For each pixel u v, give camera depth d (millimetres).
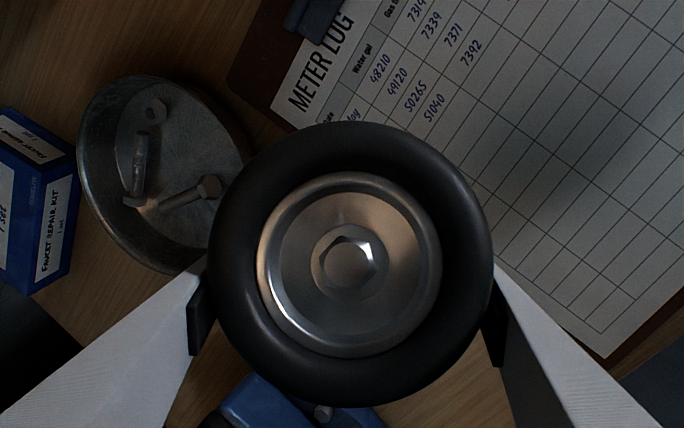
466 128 403
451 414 494
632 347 413
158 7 464
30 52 529
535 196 402
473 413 485
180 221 515
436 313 136
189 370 593
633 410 92
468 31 381
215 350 570
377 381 135
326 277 139
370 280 142
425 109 409
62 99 534
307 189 142
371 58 411
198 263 150
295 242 145
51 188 524
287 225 145
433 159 135
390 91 414
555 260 412
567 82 370
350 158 137
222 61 460
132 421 102
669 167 364
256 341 138
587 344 424
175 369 125
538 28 365
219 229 139
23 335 1412
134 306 591
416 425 511
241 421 481
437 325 135
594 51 358
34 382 1581
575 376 102
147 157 504
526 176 399
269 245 142
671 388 1372
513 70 379
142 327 115
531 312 127
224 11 444
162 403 117
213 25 452
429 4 384
